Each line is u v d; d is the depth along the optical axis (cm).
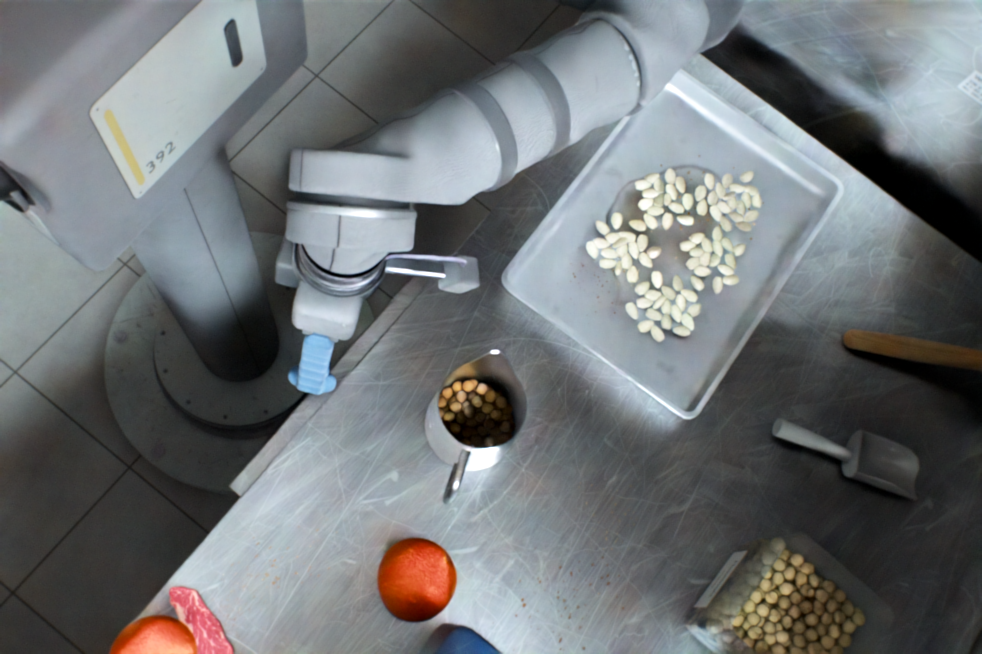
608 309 108.4
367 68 214.9
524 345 106.2
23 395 184.4
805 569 93.9
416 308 105.7
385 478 99.9
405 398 102.7
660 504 103.1
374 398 102.2
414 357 104.1
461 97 62.2
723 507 103.9
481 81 63.2
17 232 193.4
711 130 117.1
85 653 172.9
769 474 105.7
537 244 109.0
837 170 118.2
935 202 120.0
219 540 95.9
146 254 115.1
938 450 109.2
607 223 111.5
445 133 60.5
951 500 107.7
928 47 102.7
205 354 160.4
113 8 66.7
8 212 194.4
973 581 102.5
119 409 181.5
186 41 74.5
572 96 64.3
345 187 57.3
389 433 101.3
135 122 75.6
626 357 107.1
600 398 105.6
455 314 106.1
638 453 104.4
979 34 97.5
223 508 183.4
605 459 103.7
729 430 106.5
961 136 109.2
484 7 223.6
